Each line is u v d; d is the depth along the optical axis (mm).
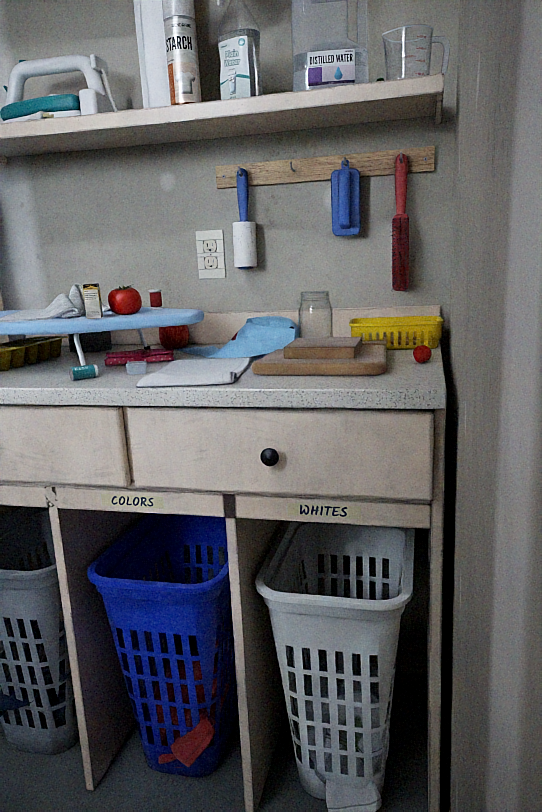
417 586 1627
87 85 1508
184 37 1260
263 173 1446
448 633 1296
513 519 377
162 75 1338
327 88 1144
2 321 1207
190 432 1074
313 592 1565
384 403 970
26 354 1383
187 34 1261
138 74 1473
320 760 1277
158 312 1277
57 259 1640
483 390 578
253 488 1072
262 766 1333
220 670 1326
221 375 1059
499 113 495
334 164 1404
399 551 1490
